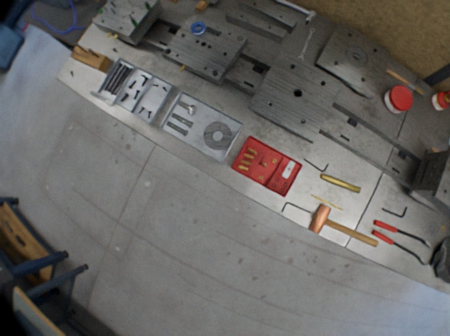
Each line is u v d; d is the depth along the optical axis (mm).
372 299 1659
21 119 1694
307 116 860
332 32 973
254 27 920
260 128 931
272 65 872
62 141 1693
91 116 1717
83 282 1602
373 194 923
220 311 1628
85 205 1660
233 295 1642
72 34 948
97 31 951
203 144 917
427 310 1653
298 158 926
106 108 922
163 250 1655
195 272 1649
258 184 915
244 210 1695
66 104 1719
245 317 1629
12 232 1393
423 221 919
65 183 1667
